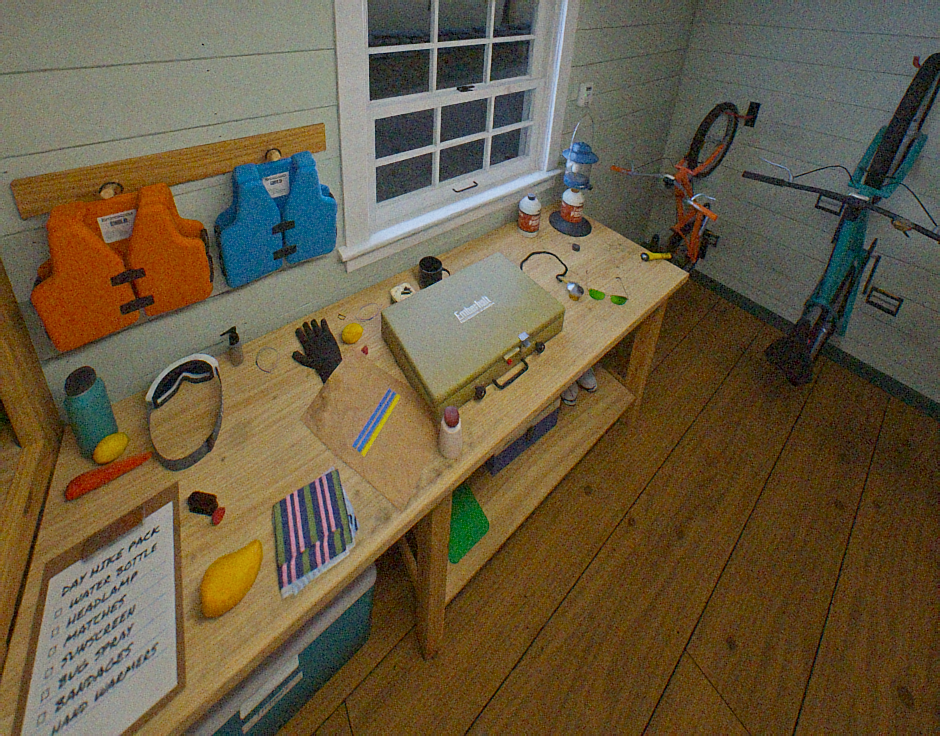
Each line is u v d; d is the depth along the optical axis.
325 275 1.315
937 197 1.705
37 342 0.896
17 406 0.815
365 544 0.758
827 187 2.005
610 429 1.733
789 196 2.142
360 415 0.984
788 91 2.084
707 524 1.429
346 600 1.026
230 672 0.614
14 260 0.834
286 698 0.990
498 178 1.787
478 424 0.970
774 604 1.244
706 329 2.255
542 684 1.094
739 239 2.378
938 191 1.701
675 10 2.251
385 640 1.164
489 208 1.708
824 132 1.986
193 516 0.794
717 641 1.172
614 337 1.219
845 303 1.741
